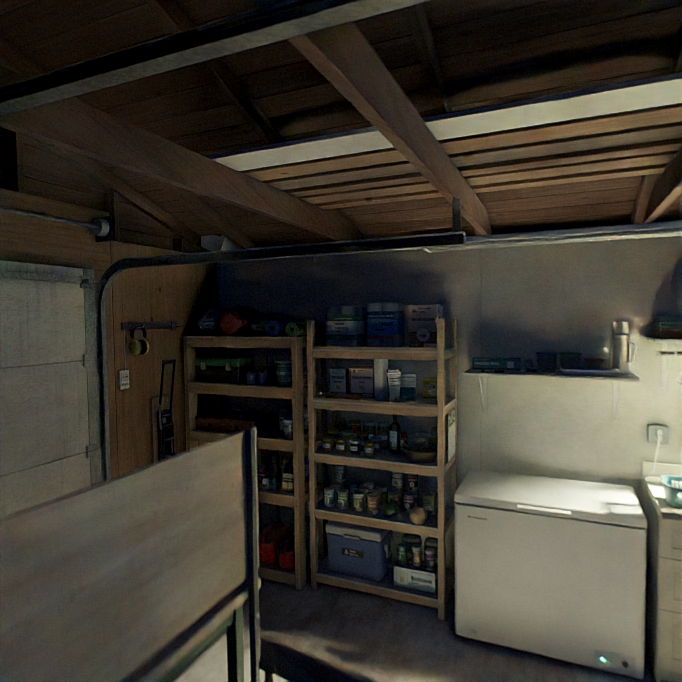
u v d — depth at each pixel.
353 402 3.191
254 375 3.532
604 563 2.510
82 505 1.137
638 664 2.471
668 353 2.605
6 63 2.177
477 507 2.750
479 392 3.293
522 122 1.664
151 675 1.334
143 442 3.386
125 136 1.613
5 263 2.487
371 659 2.681
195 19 1.948
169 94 2.380
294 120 2.457
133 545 1.274
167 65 0.919
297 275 3.794
